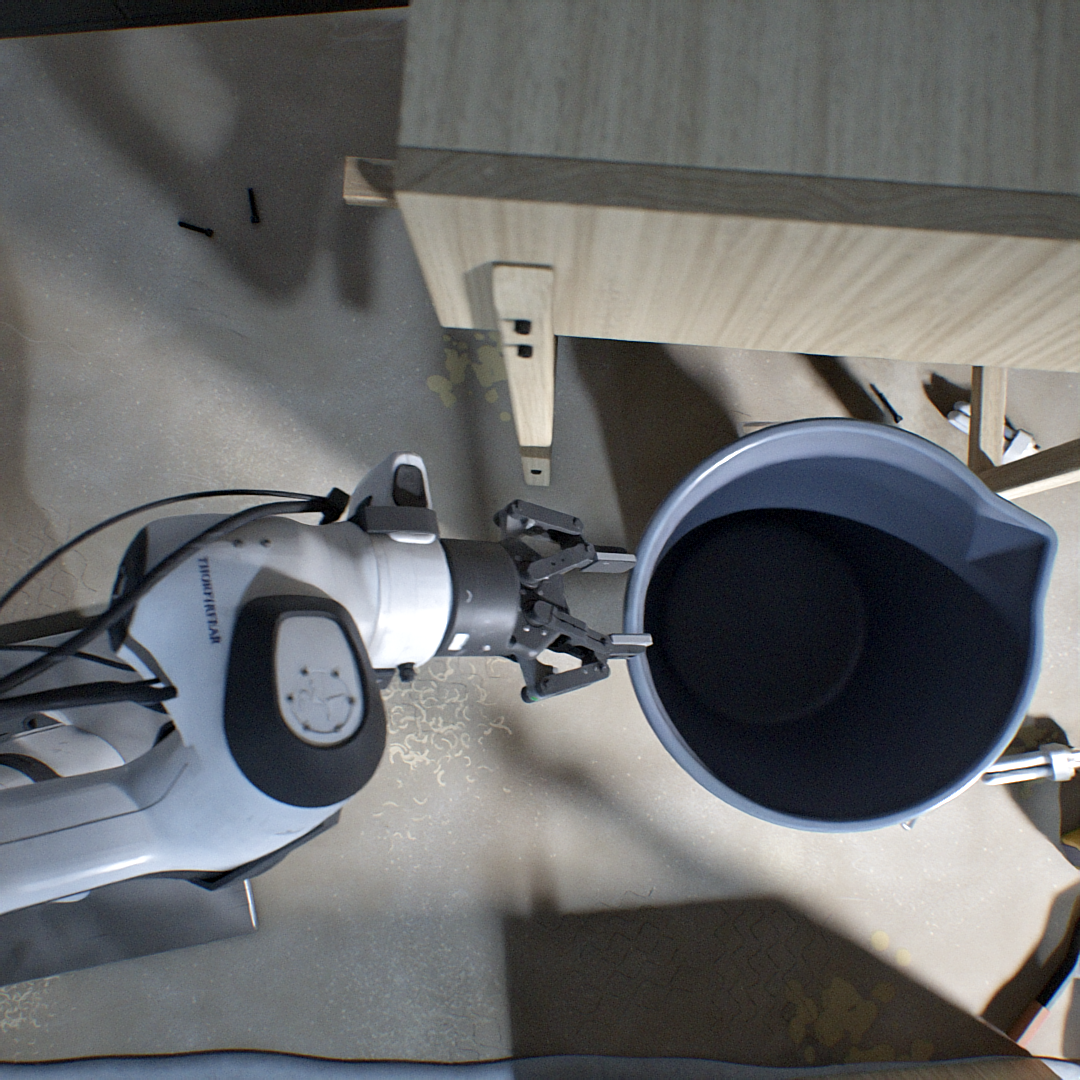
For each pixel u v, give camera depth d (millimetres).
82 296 1099
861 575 1057
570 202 388
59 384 1093
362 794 1063
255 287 1100
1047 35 393
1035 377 1094
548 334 515
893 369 1094
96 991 1050
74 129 1112
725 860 1059
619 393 1092
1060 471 799
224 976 1051
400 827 1061
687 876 1058
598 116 390
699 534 1046
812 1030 1048
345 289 1100
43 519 1083
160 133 1111
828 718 1034
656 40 392
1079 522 1083
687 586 1071
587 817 1062
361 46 1118
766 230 397
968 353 540
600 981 1051
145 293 1099
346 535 624
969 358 549
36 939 1041
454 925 1055
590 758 1066
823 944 1053
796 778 901
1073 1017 1049
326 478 1086
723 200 388
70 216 1105
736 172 389
